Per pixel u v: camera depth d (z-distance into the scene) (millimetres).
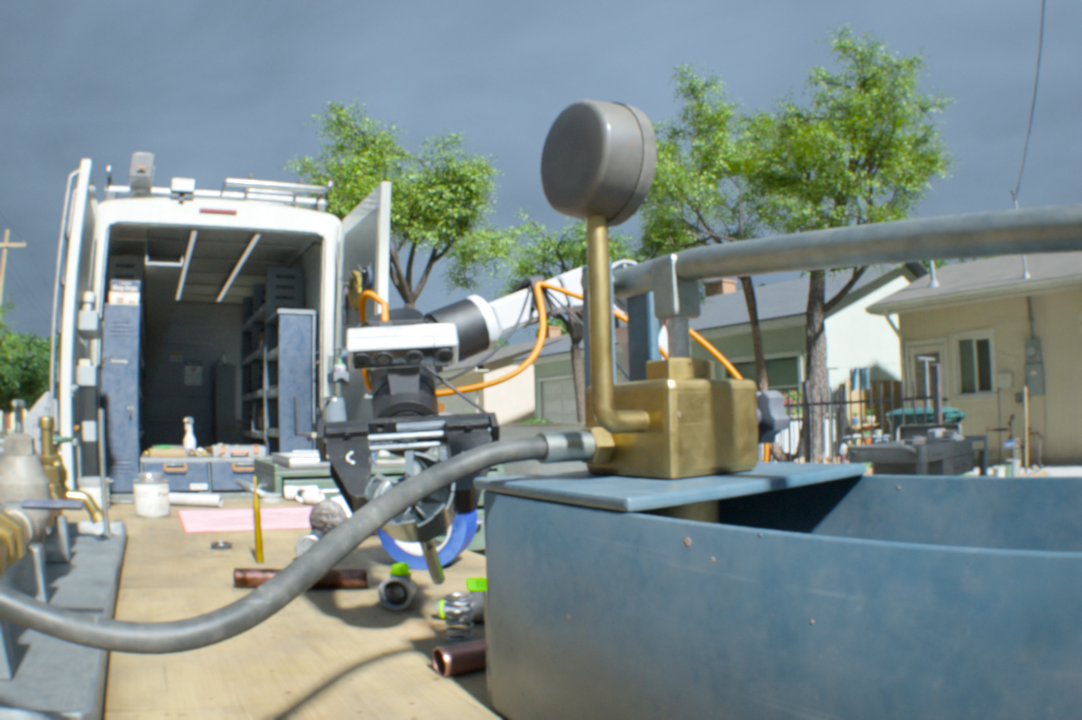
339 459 520
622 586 292
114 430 3985
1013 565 149
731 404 382
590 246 363
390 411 567
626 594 289
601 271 360
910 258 270
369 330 562
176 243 4867
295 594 246
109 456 3951
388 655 499
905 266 15971
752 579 231
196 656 452
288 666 456
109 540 860
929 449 2799
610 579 299
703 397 370
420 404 570
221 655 462
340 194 7590
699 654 250
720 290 21898
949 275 11556
